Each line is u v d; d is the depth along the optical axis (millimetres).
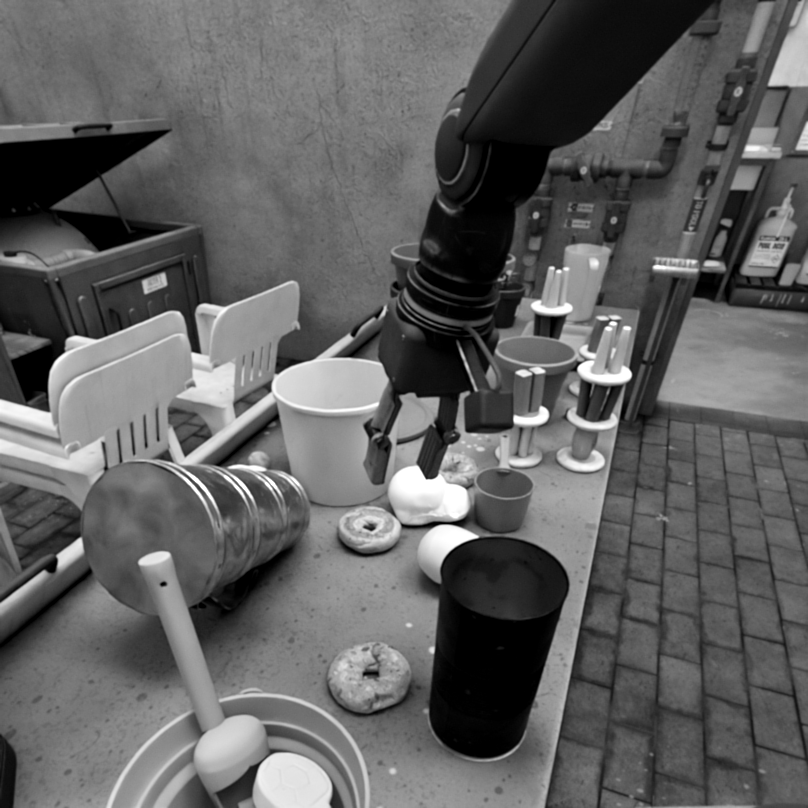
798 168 4166
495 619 415
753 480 2424
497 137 281
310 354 3388
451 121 298
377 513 806
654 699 1565
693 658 1676
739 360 3454
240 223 3051
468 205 321
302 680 617
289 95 2604
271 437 1034
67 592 723
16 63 2983
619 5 219
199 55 2644
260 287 3238
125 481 516
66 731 568
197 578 518
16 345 2357
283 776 392
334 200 2805
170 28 2624
